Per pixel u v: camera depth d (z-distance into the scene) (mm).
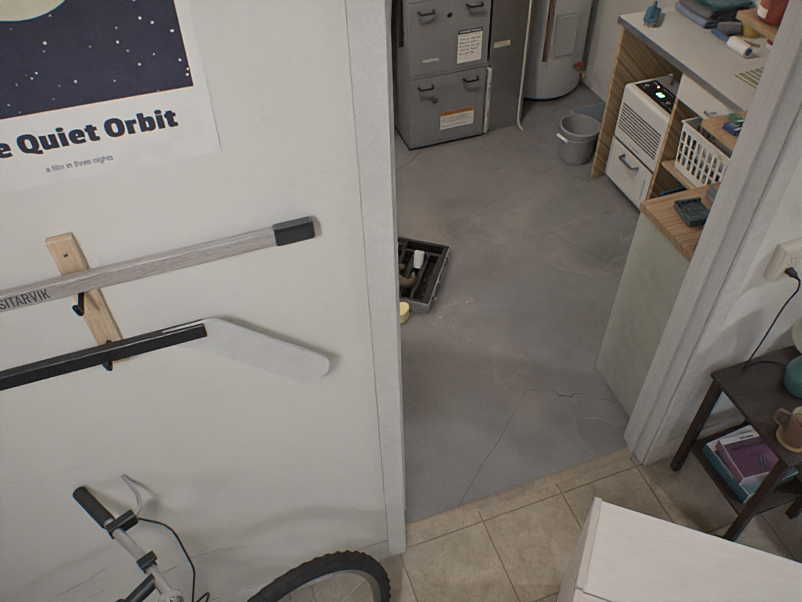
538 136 3989
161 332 1173
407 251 3238
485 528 2333
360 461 1808
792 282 1954
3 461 1348
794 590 1603
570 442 2563
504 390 2734
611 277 3170
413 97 3655
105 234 1078
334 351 1465
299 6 938
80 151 971
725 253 1777
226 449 1572
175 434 1473
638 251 2288
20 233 1026
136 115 963
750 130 1586
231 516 1777
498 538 2307
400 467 1875
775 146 1527
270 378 1454
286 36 961
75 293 1086
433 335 2940
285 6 932
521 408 2673
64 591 1753
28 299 1063
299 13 945
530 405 2682
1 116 899
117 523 1377
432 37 3451
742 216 1683
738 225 1705
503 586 2195
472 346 2894
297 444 1655
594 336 2923
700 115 2739
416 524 2343
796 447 1896
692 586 1615
